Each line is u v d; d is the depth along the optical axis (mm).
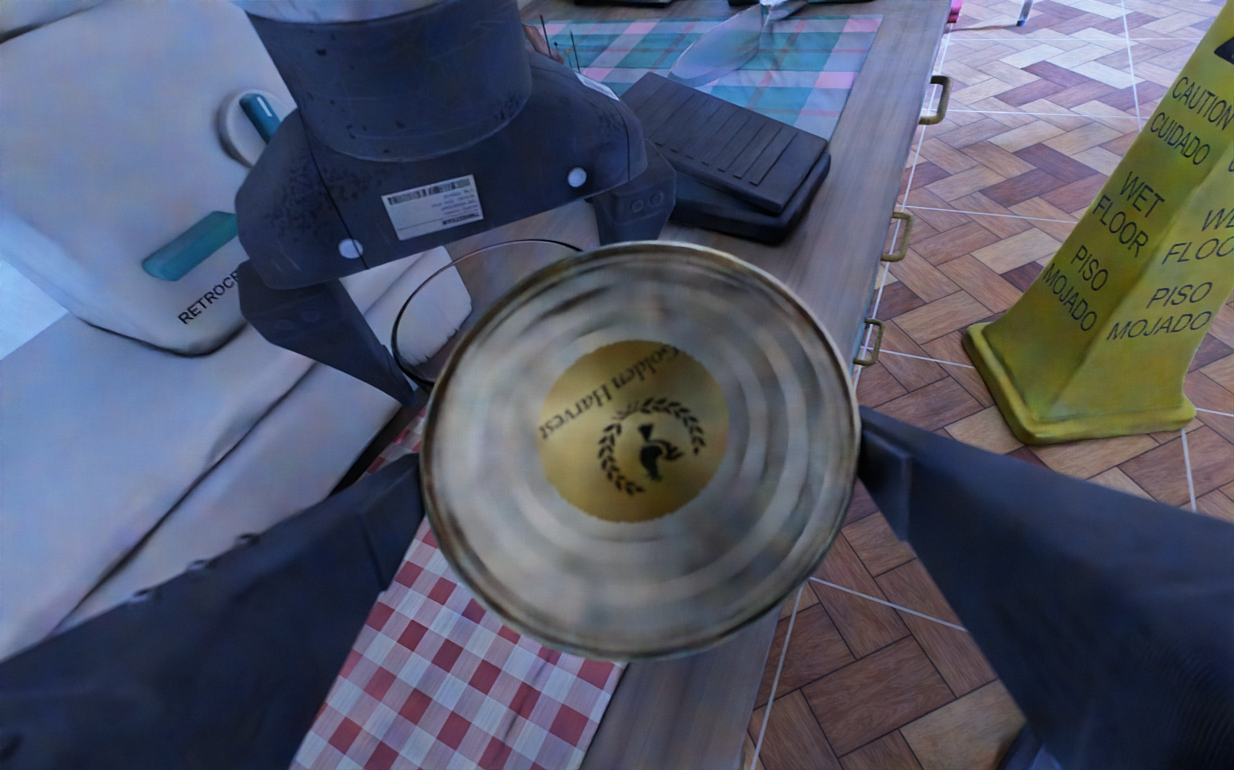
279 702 63
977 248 1435
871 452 92
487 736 219
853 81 509
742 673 220
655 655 84
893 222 1550
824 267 360
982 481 67
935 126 1819
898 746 813
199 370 254
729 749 205
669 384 104
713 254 111
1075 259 958
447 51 115
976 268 1391
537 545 96
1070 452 1054
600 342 109
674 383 104
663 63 598
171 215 227
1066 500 60
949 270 1401
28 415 252
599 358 108
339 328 175
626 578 92
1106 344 937
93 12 196
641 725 214
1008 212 1503
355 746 224
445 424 107
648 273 114
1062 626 52
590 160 160
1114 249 877
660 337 108
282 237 141
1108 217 884
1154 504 57
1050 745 56
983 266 1392
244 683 58
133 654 52
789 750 830
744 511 93
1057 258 999
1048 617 54
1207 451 1015
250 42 238
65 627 202
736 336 106
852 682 872
